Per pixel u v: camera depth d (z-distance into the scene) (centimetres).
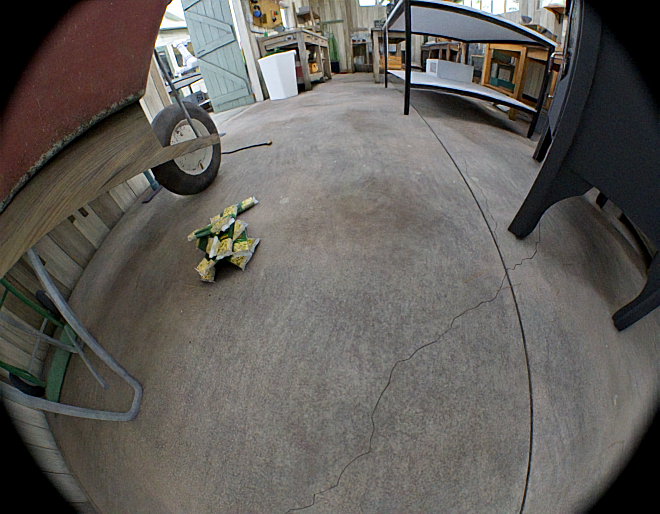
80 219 52.9
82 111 12.4
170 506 11.6
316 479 19.1
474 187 55.7
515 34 49.4
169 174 52.0
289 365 31.3
